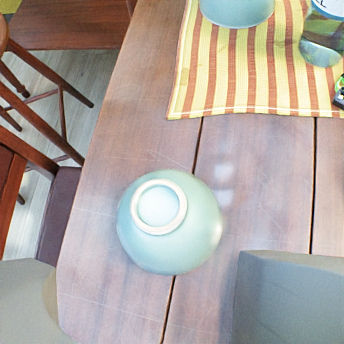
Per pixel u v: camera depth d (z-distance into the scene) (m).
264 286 0.076
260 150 0.361
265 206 0.337
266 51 0.408
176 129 0.386
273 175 0.348
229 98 0.388
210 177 0.358
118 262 0.339
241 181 0.351
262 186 0.346
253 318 0.081
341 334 0.053
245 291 0.091
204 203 0.300
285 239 0.322
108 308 0.323
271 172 0.350
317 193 0.333
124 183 0.371
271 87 0.387
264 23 0.426
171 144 0.380
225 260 0.324
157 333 0.308
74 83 1.416
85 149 1.281
